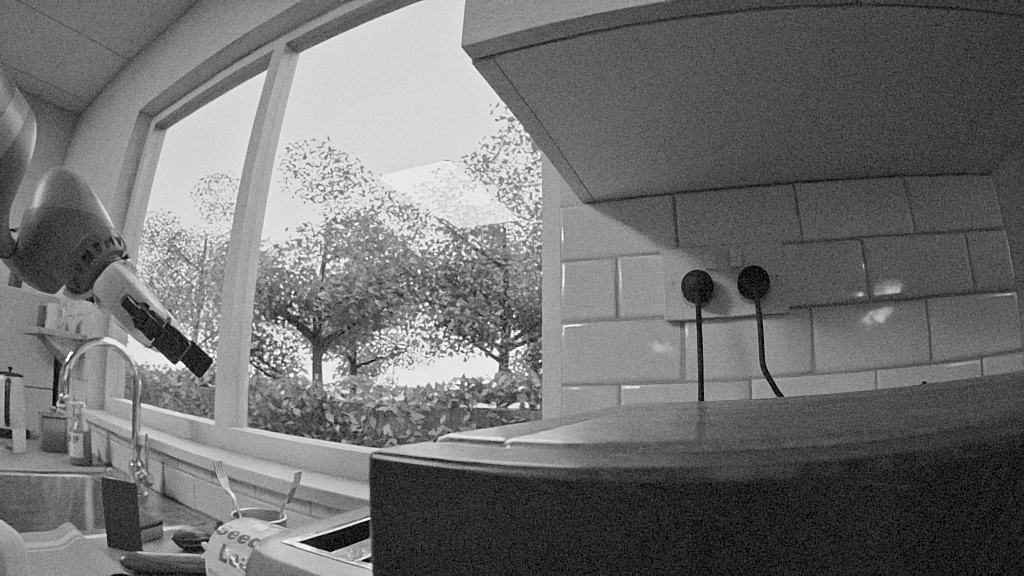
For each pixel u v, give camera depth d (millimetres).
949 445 69
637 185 559
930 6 212
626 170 520
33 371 1208
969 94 285
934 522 65
